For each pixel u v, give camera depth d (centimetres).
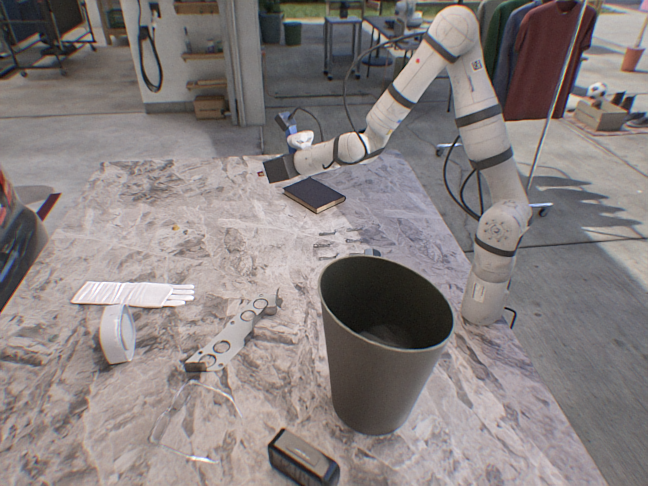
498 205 98.4
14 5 578.0
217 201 163.1
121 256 135.8
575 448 86.8
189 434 88.7
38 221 187.1
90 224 150.1
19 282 156.1
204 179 177.0
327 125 465.8
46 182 359.9
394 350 68.5
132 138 434.4
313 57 703.1
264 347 107.0
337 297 90.2
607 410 193.6
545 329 232.3
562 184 362.7
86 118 477.9
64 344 107.4
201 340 108.7
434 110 505.6
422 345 87.7
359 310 94.1
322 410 93.3
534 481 81.6
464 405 94.4
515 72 274.2
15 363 102.7
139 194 166.9
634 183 364.9
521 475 82.5
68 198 339.3
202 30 448.6
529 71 274.9
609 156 407.5
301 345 107.6
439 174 375.9
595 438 183.0
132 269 130.8
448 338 70.4
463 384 98.8
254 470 82.9
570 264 277.0
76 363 102.8
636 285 261.2
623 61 645.0
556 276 267.4
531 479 81.9
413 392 78.7
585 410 193.5
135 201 162.7
